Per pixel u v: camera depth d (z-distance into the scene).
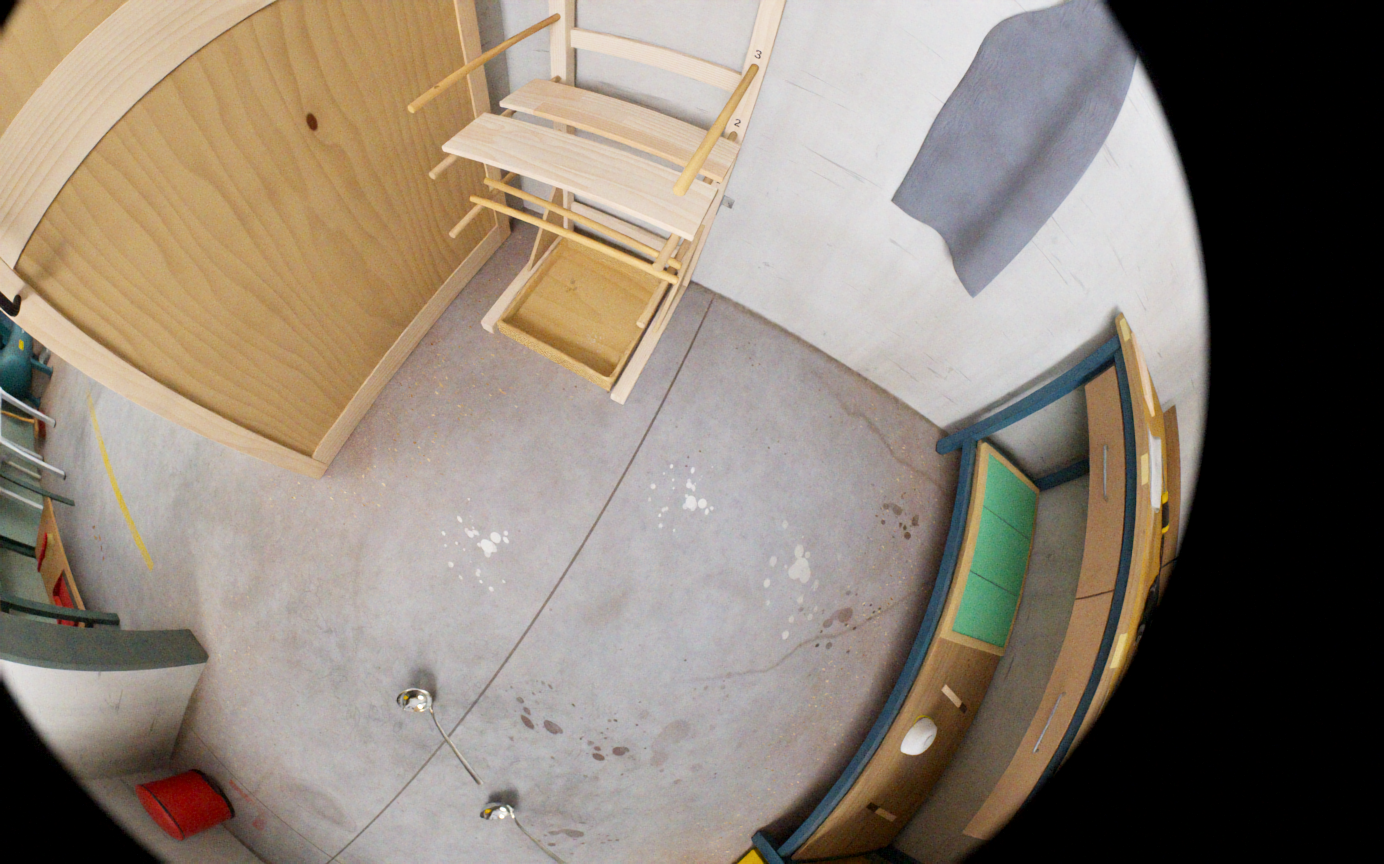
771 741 0.615
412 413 1.056
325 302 0.746
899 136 0.507
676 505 0.938
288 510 0.924
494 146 0.639
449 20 0.607
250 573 0.829
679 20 0.588
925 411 0.978
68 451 0.919
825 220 0.776
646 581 0.858
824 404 1.038
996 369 0.666
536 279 1.186
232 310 0.538
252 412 0.664
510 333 1.123
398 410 1.060
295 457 0.832
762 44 0.502
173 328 0.434
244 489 0.942
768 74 0.588
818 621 0.766
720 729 0.657
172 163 0.324
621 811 0.548
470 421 1.045
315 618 0.793
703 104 0.730
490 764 0.631
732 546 0.884
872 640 0.710
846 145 0.603
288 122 0.467
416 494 0.959
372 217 0.754
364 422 1.044
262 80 0.382
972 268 0.473
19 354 0.768
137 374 0.382
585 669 0.762
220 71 0.313
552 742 0.667
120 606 0.660
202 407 0.533
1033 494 0.619
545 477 0.979
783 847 0.316
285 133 0.474
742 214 0.916
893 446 0.964
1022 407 0.577
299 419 0.809
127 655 0.368
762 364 1.101
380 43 0.520
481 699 0.723
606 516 0.933
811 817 0.360
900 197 0.590
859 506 0.897
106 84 0.161
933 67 0.353
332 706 0.674
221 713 0.577
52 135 0.118
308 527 0.907
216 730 0.533
